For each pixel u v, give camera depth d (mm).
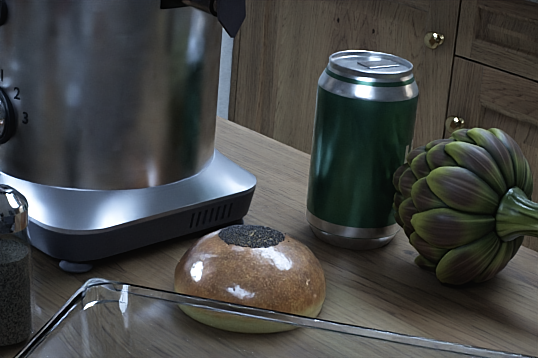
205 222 794
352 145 777
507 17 2159
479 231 725
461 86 2258
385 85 767
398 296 747
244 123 2740
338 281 760
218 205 794
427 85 2319
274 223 841
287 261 694
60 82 723
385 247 817
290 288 685
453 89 2273
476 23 2206
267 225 837
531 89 2139
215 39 771
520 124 2181
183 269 703
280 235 715
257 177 924
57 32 713
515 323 723
